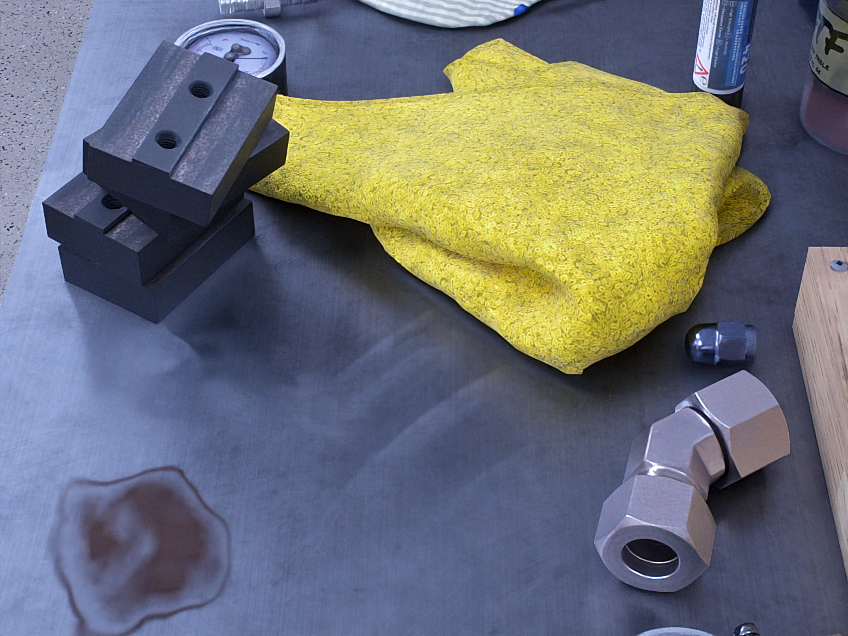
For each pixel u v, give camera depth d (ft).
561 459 2.047
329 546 1.945
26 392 2.134
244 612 1.874
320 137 2.430
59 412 2.108
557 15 2.797
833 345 1.987
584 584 1.903
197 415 2.104
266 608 1.879
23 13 8.169
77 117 2.581
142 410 2.110
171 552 1.937
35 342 2.204
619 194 2.197
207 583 1.905
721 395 1.961
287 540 1.952
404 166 2.299
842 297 2.051
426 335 2.213
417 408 2.112
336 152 2.385
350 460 2.046
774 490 2.009
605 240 2.127
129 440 2.072
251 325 2.228
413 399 2.124
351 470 2.034
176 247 2.212
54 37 8.010
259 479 2.023
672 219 2.142
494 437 2.075
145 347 2.196
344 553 1.937
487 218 2.171
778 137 2.540
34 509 1.988
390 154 2.355
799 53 2.711
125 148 2.056
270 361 2.176
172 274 2.212
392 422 2.094
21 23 8.102
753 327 2.144
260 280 2.296
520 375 2.157
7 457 2.050
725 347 2.132
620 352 2.188
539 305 2.162
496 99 2.458
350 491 2.009
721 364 2.155
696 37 2.746
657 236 2.123
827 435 2.010
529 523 1.971
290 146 2.410
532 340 2.129
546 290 2.170
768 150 2.516
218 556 1.934
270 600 1.887
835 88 2.437
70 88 2.639
